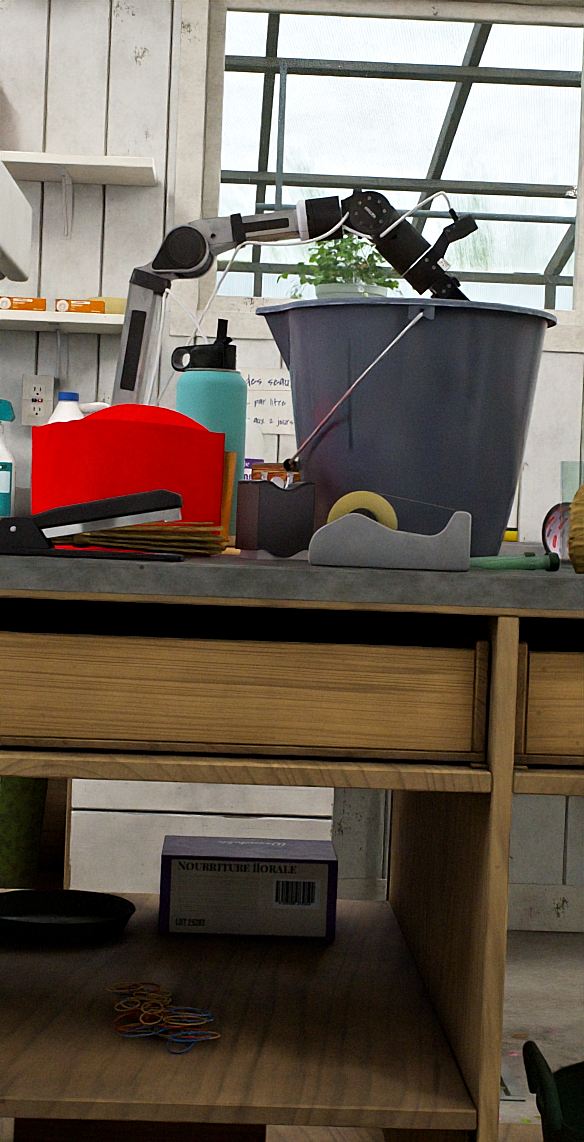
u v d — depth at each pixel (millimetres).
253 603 1667
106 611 2583
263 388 4287
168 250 2497
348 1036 1903
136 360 2521
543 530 2216
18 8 4257
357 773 1673
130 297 2520
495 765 1677
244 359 4288
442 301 1925
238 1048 1846
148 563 1664
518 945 4176
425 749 1707
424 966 2143
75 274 4272
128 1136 2224
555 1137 1893
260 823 3683
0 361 4271
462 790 1676
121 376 2523
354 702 1704
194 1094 1696
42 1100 1669
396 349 1944
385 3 4332
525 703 1710
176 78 4271
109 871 3676
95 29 4263
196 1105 1674
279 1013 1980
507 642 1675
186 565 1664
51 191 4267
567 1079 2059
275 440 4294
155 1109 1673
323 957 2237
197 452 1963
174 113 4273
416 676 1705
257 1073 1767
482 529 2003
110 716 1697
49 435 1976
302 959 2223
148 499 1716
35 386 4225
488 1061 1681
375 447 1963
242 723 1701
